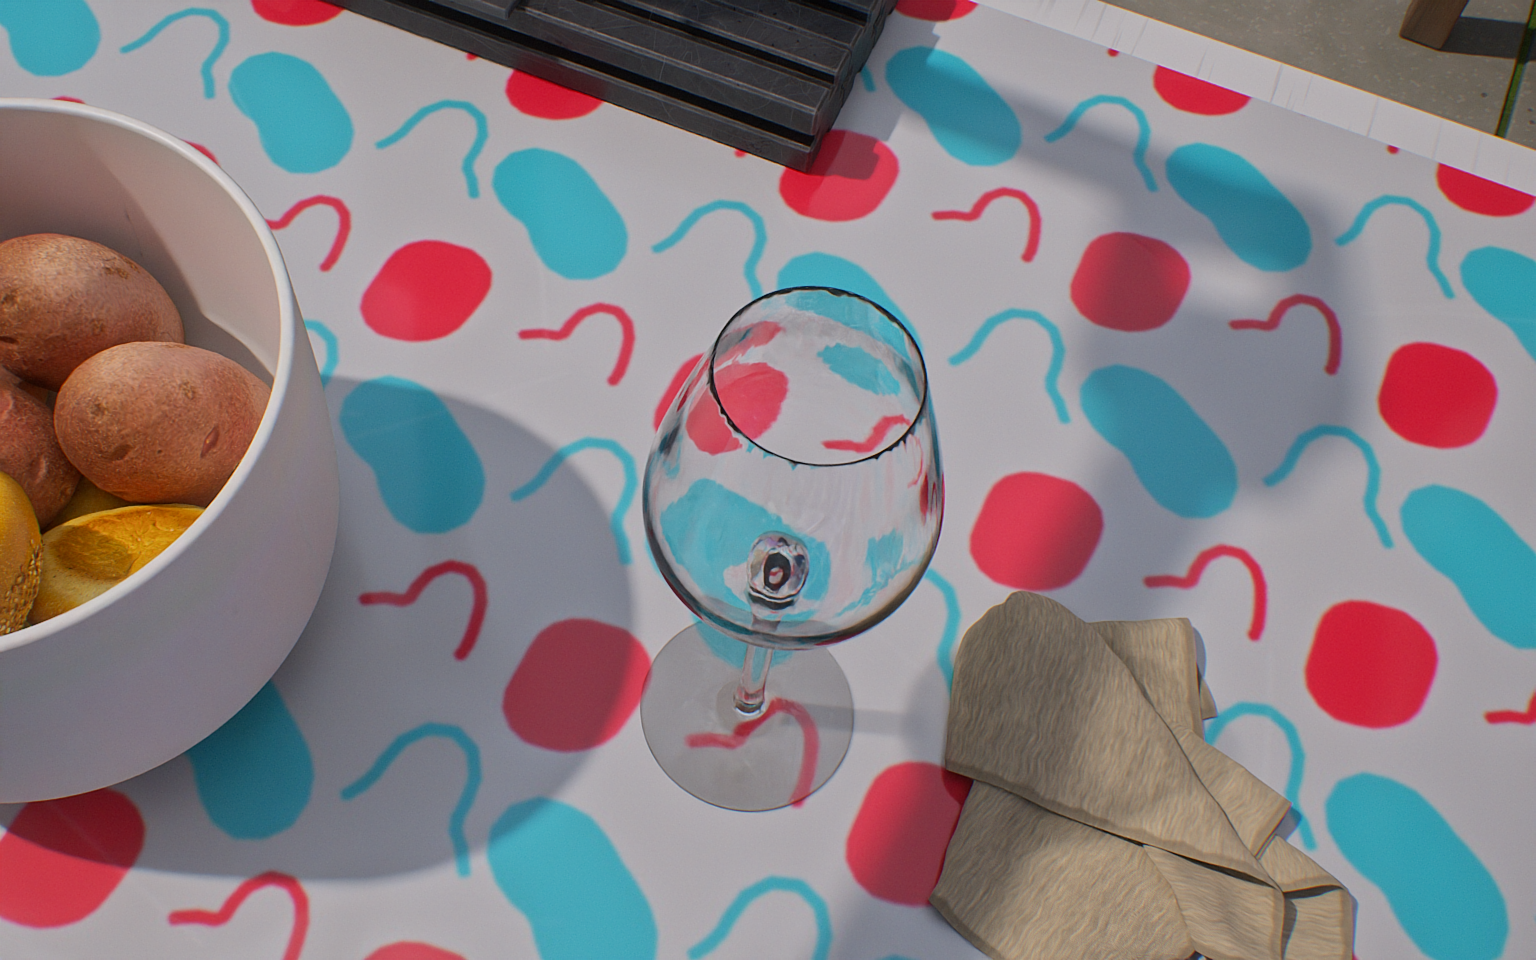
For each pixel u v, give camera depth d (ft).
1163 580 2.142
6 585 1.607
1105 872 1.927
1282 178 2.484
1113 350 2.320
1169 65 2.607
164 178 1.881
